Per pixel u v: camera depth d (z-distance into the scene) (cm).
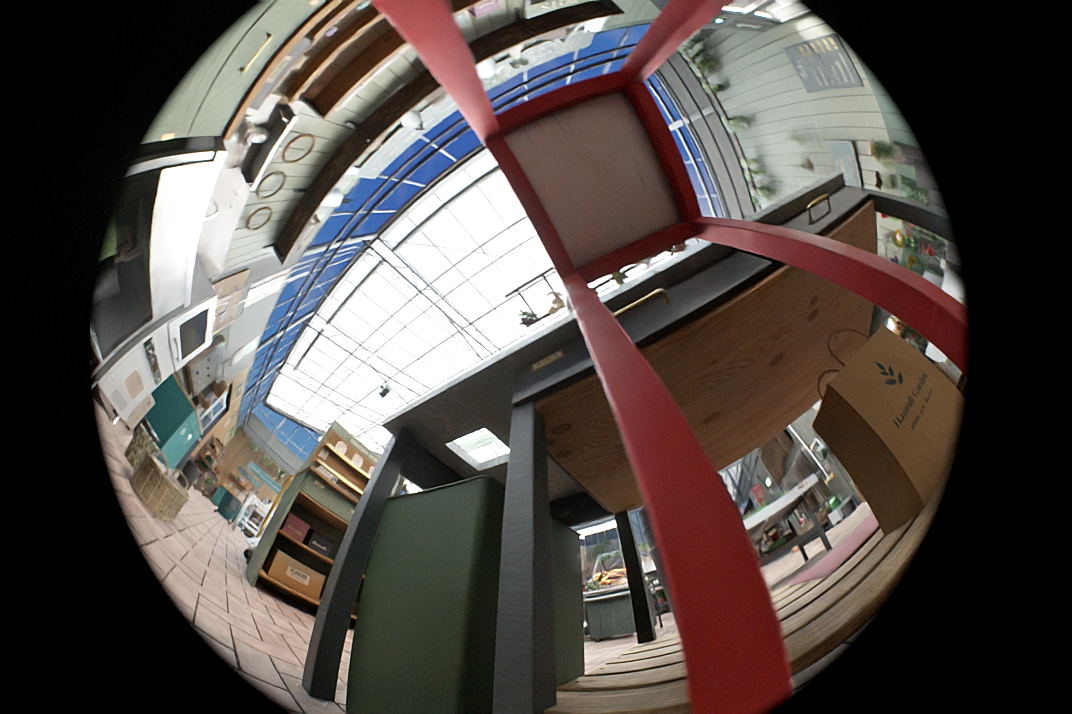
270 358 438.3
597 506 83.9
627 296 52.7
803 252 17.6
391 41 55.1
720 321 38.6
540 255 545.6
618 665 18.4
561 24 84.5
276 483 581.3
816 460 250.7
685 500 9.0
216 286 111.3
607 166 40.4
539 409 48.3
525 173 41.7
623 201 43.8
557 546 48.1
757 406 50.4
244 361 284.1
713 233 36.0
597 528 1553.2
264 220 124.3
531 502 30.0
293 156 97.1
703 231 38.8
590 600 184.7
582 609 39.5
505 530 28.0
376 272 484.8
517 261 546.8
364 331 594.2
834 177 27.6
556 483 89.2
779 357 42.6
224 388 209.1
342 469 165.6
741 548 5.7
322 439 163.0
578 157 39.8
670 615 241.9
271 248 165.0
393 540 39.1
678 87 205.1
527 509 29.3
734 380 45.5
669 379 44.9
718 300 38.5
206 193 28.4
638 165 39.8
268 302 242.6
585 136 37.5
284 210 139.8
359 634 19.4
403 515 44.3
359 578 33.0
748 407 50.3
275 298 255.4
